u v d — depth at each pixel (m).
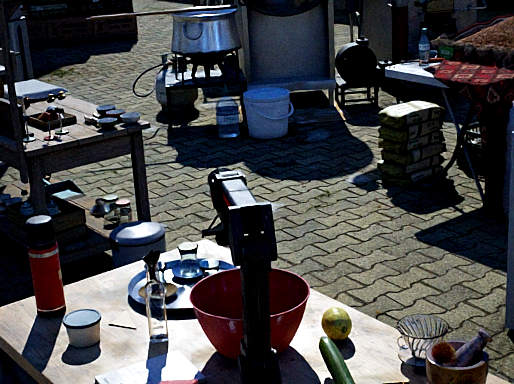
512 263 3.635
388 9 8.091
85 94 8.503
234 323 1.987
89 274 4.526
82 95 8.462
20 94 4.923
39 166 4.113
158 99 7.604
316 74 7.538
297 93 8.068
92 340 2.207
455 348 1.945
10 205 4.521
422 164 5.570
